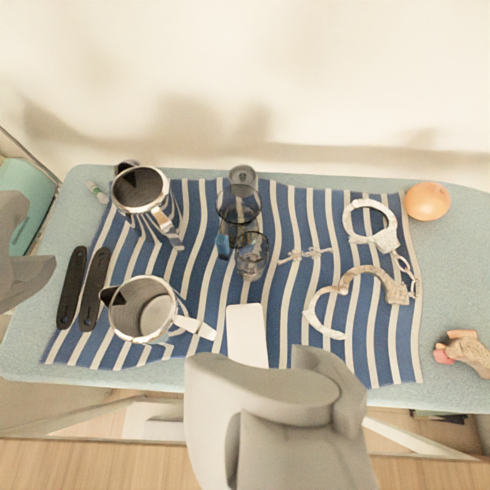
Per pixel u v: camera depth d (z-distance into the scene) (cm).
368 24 33.5
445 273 40.6
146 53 38.3
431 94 41.2
